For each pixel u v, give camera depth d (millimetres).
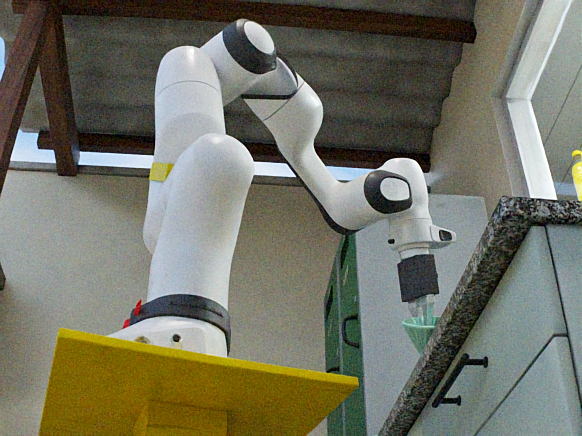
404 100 3274
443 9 2874
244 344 2898
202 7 2773
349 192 1552
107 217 3187
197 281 1037
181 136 1210
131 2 2759
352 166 3429
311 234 3234
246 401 922
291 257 3155
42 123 3322
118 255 3081
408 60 3056
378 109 3282
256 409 941
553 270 882
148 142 3354
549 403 820
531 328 894
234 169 1085
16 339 2807
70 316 2893
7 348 2780
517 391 918
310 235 3230
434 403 1140
